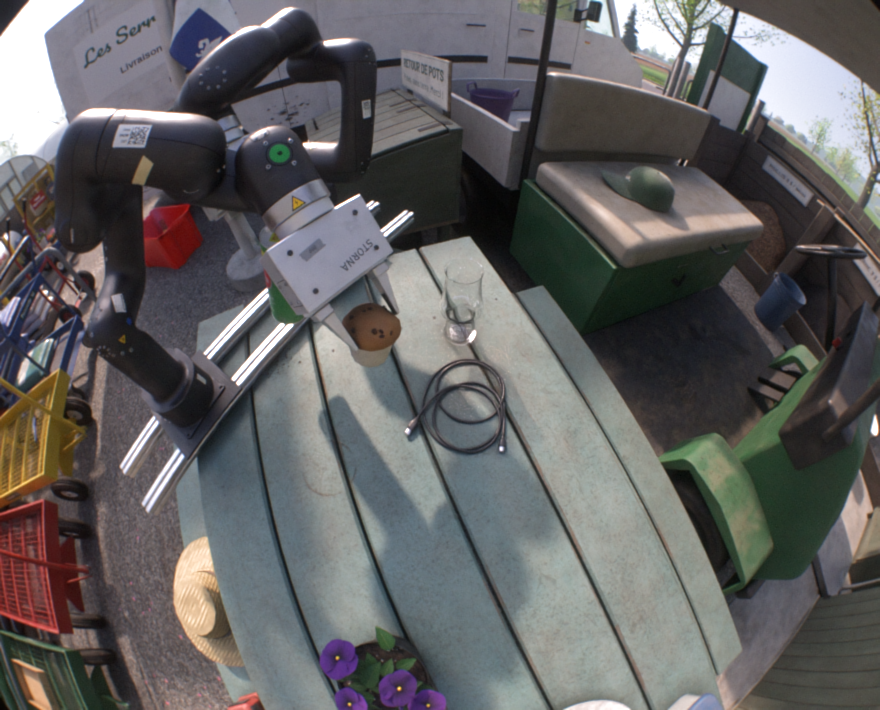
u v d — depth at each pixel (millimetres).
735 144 1890
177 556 958
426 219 1249
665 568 429
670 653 343
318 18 1312
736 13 463
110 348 305
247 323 653
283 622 378
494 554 457
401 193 1103
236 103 1622
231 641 521
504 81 1626
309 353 633
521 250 1356
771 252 1951
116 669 534
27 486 599
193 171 211
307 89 1802
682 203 966
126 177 176
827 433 366
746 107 1640
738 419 1021
